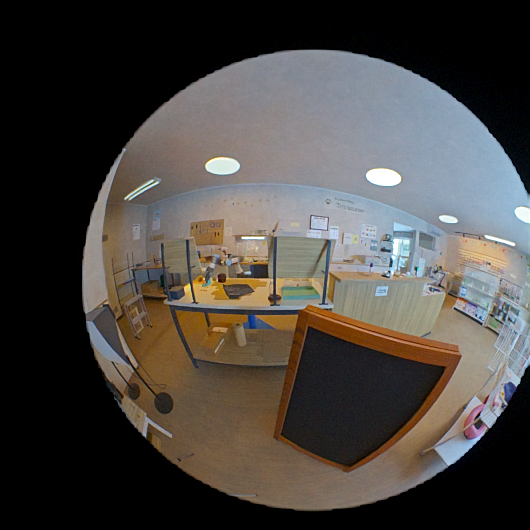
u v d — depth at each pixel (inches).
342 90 11.75
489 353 31.13
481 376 21.66
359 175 71.49
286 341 57.60
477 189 26.54
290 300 40.84
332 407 16.33
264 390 38.05
